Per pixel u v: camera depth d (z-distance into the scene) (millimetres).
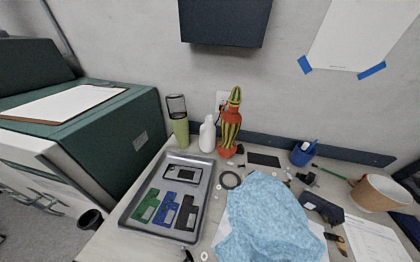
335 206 399
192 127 720
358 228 398
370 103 474
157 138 723
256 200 400
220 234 370
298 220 357
